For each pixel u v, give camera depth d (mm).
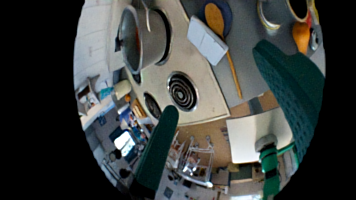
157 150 50
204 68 300
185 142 2265
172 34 303
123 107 665
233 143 431
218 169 2273
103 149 1320
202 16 235
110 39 247
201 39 237
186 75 333
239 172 1640
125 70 570
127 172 830
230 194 1302
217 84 297
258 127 339
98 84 410
